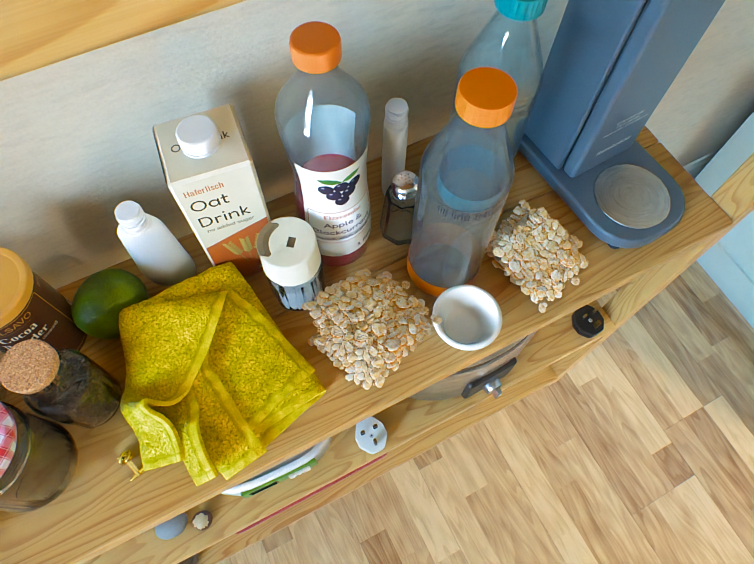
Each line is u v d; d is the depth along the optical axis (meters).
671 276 0.808
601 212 0.637
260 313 0.575
